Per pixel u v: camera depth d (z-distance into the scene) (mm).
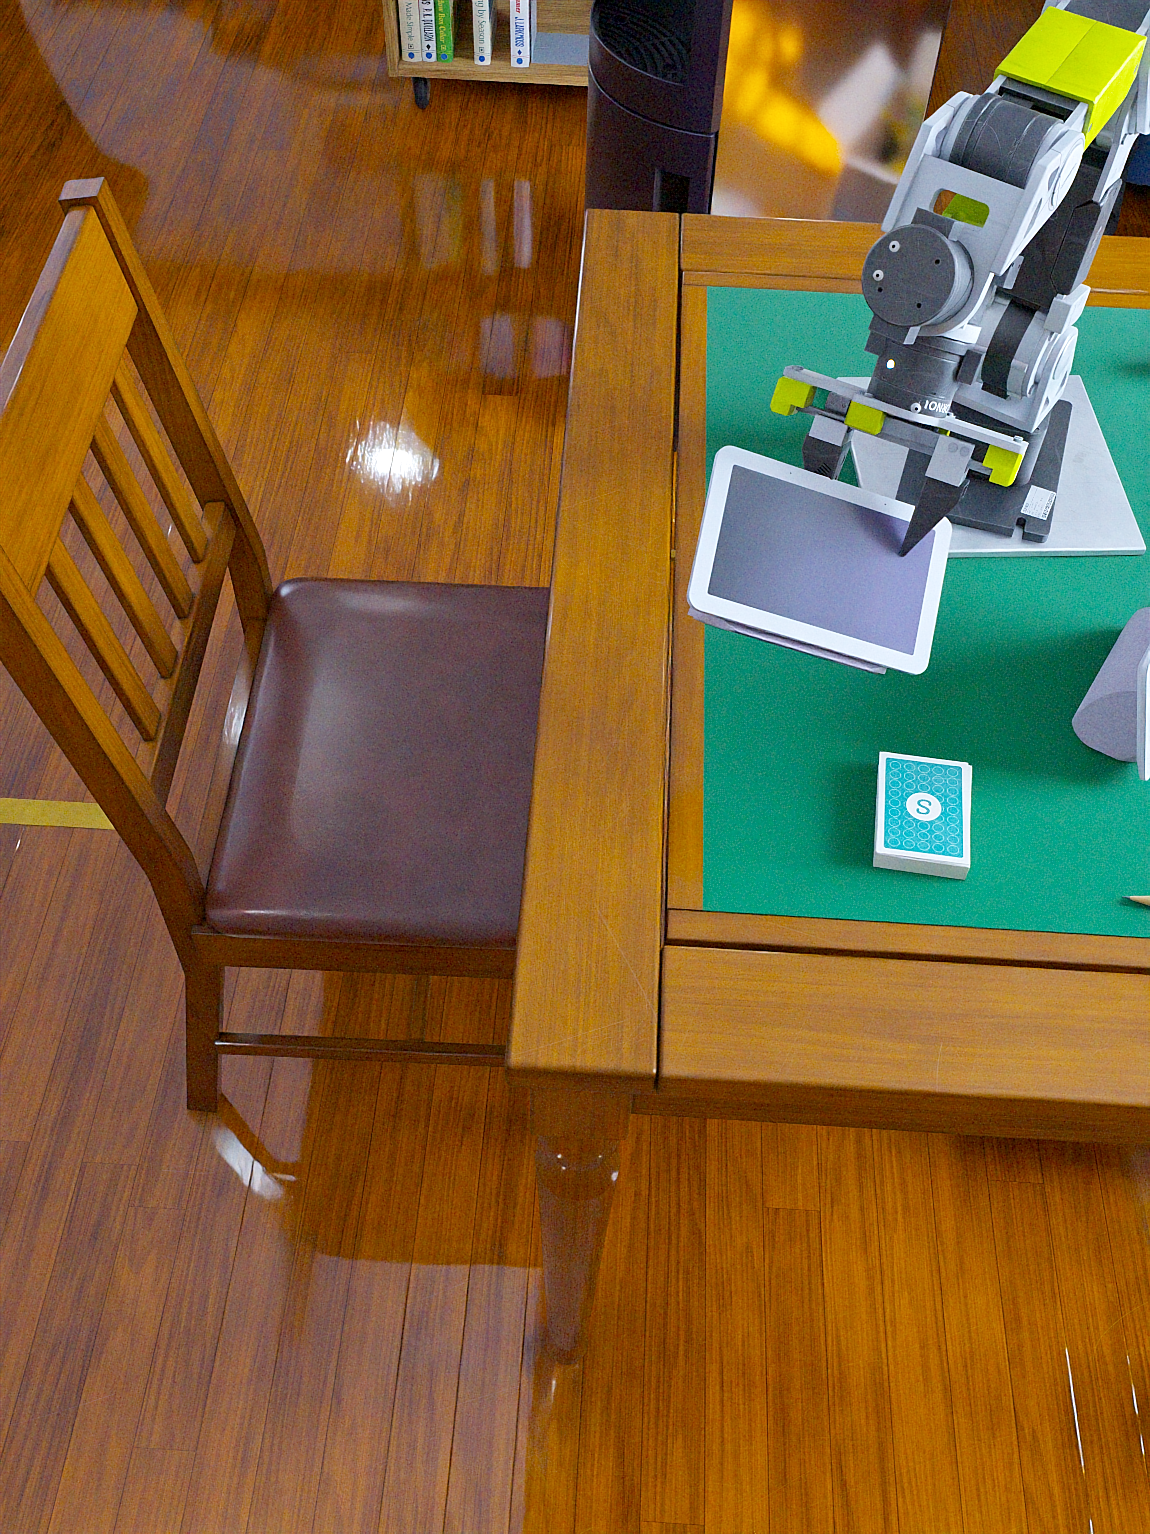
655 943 1000
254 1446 1510
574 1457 1511
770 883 1032
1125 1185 1700
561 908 1015
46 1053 1766
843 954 1007
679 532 1240
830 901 1024
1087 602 1203
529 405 2504
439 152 2966
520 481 2390
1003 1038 964
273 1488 1487
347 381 2530
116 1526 1463
